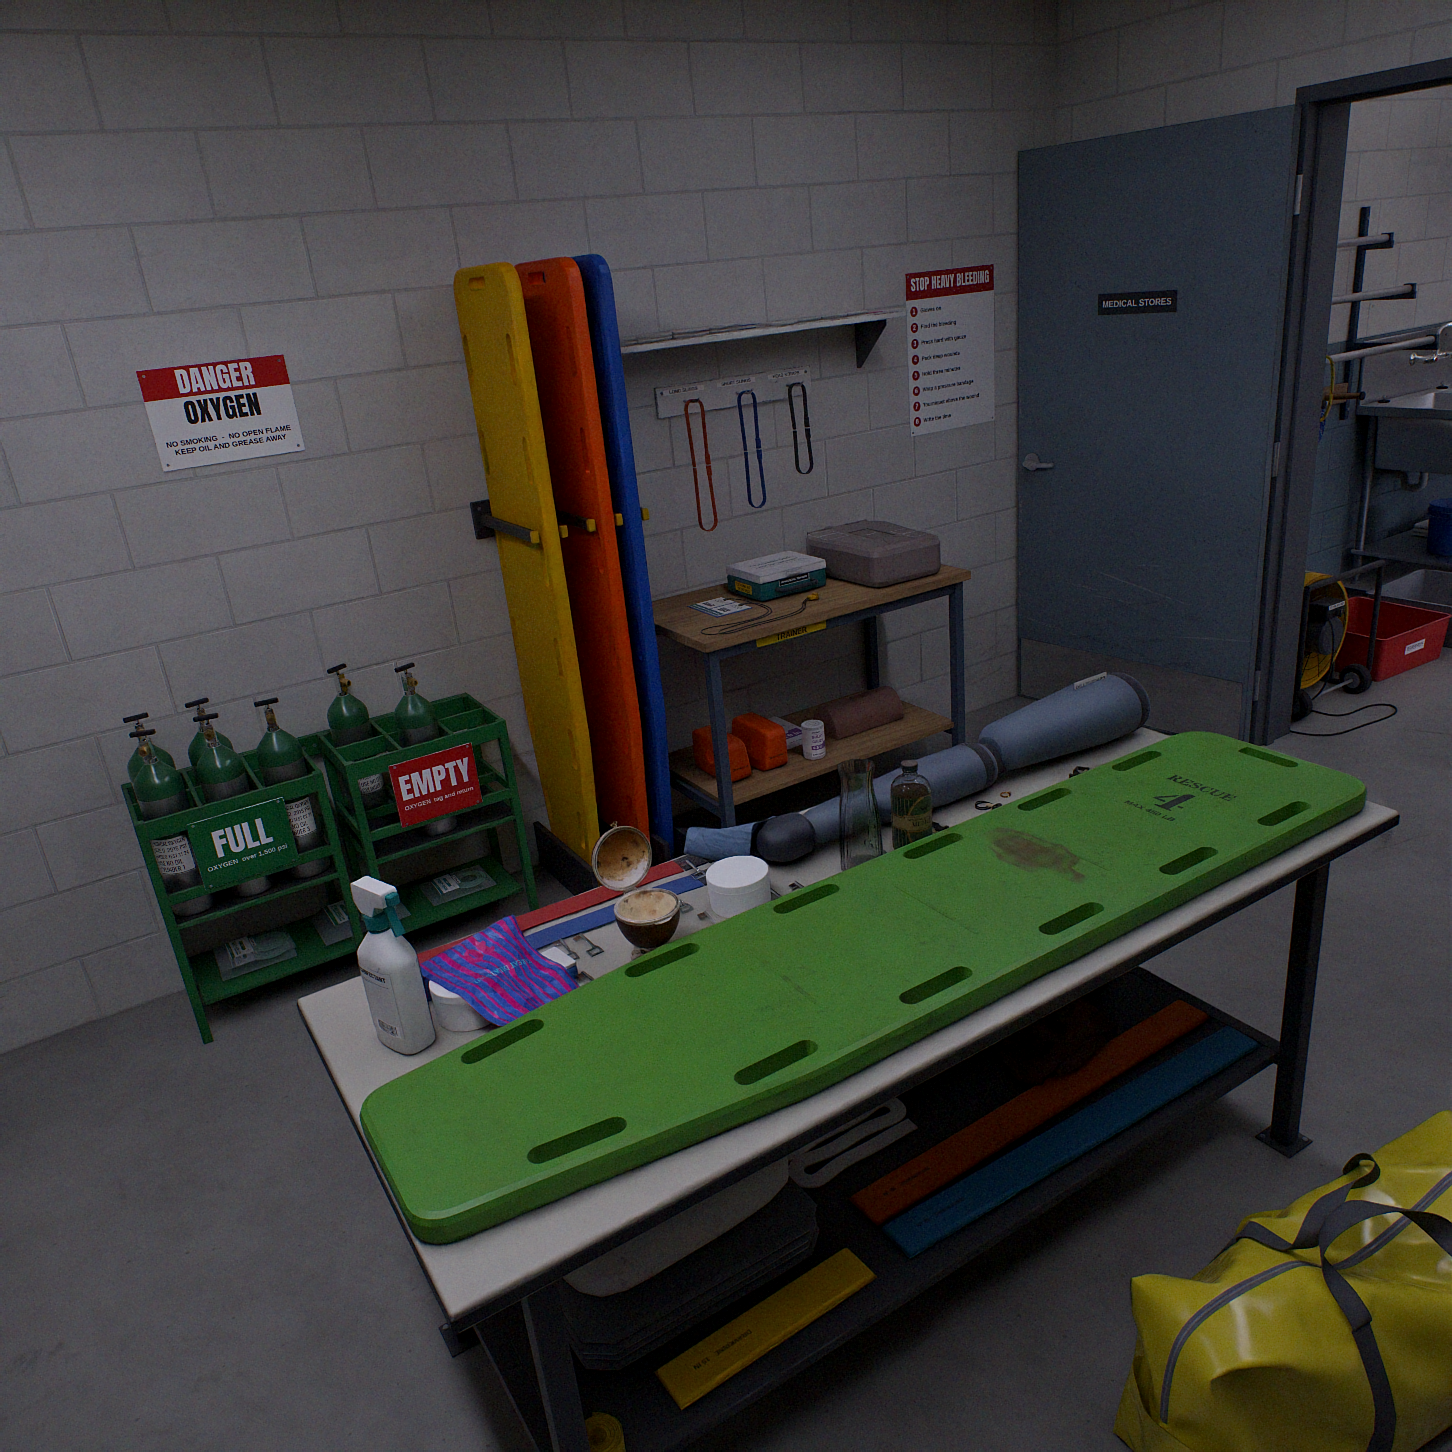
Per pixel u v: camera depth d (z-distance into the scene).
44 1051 3.113
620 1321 1.784
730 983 1.713
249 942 3.234
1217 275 3.693
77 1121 2.822
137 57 2.684
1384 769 3.935
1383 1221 1.837
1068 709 2.389
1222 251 3.658
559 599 3.162
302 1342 2.154
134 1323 2.232
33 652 2.902
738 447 3.834
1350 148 5.082
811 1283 1.879
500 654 3.581
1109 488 4.230
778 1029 1.599
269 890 3.083
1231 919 3.175
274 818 3.004
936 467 4.315
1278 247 3.526
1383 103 5.118
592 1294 1.787
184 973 2.992
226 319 2.928
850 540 3.797
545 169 3.250
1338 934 3.062
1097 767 2.291
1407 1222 1.823
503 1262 1.317
